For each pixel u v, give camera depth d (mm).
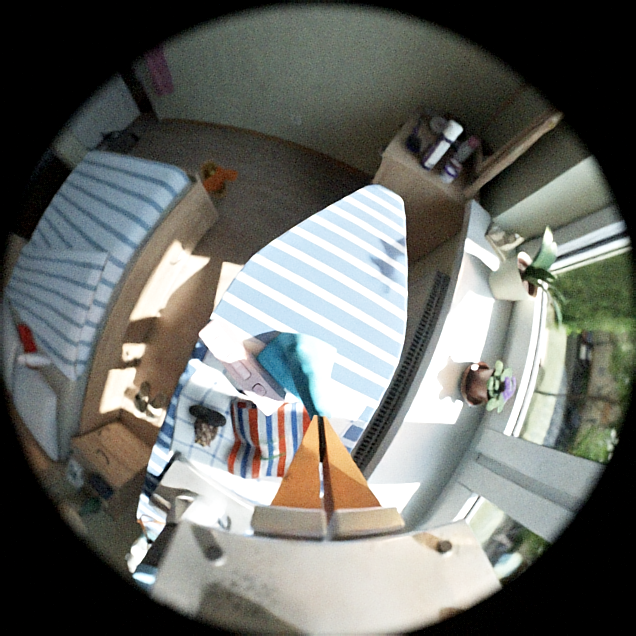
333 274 375
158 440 295
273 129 1258
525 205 364
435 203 635
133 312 888
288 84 802
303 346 268
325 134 1165
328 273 374
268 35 423
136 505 688
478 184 493
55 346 489
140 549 176
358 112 888
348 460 93
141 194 665
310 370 212
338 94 800
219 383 327
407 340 565
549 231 280
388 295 385
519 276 346
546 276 296
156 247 847
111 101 731
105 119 852
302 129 1183
